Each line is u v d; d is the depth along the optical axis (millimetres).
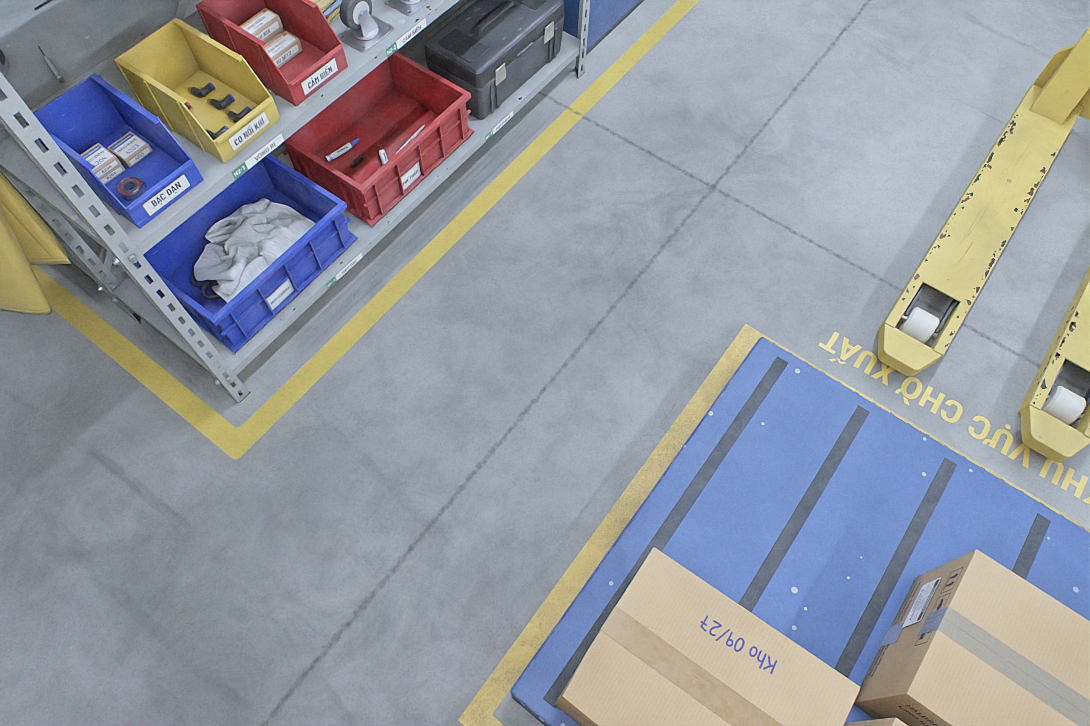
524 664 1593
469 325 1988
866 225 2163
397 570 1684
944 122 2360
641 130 2328
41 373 1906
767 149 2297
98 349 1940
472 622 1633
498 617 1639
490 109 2172
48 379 1898
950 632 1269
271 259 1874
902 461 1669
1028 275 2087
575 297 2034
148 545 1703
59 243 1646
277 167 1903
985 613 1285
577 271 2074
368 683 1573
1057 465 1822
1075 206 2206
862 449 1681
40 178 1419
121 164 1412
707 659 1246
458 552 1705
